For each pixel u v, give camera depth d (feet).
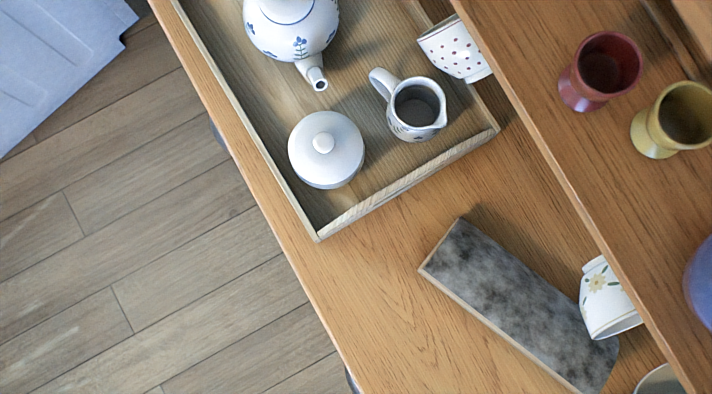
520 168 2.918
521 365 2.816
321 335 5.622
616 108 1.807
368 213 2.905
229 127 2.962
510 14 1.844
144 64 5.937
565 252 2.870
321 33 2.721
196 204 5.776
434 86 2.673
